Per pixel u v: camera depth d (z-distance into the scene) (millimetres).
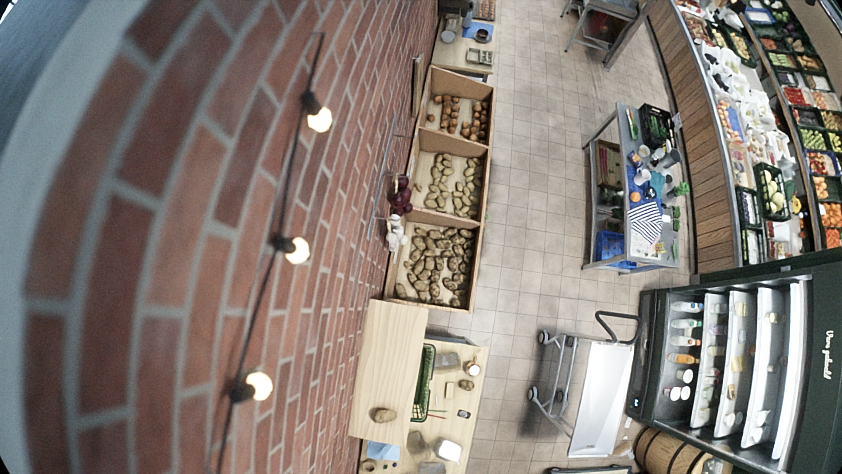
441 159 2306
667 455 1775
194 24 226
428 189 2304
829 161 2086
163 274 261
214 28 254
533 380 2481
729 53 2395
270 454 533
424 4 1533
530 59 3240
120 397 194
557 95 3119
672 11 2841
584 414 1588
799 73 2410
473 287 1943
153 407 238
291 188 542
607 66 3181
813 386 719
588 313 2599
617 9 2428
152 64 195
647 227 1935
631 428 2325
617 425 1553
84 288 165
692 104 2717
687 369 2084
